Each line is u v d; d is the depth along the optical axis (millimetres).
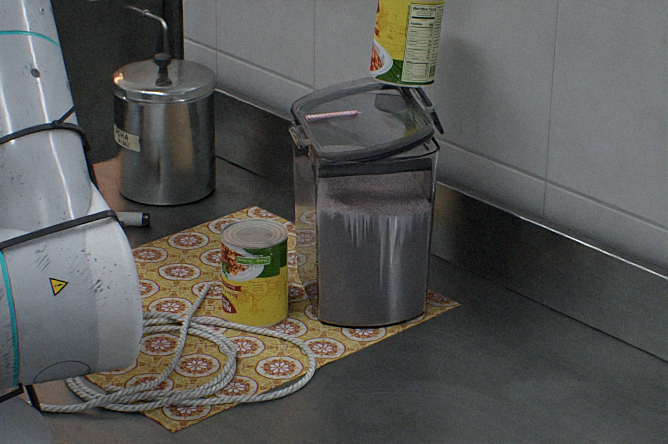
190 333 1945
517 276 2061
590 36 1914
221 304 2016
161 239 2171
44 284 1272
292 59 2290
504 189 2076
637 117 1899
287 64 2300
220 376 1851
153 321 1961
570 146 1981
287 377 1869
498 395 1853
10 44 1351
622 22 1877
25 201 1310
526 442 1769
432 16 1966
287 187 2328
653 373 1907
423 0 1953
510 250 2057
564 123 1978
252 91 2369
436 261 2143
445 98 2105
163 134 2219
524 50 1990
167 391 1810
